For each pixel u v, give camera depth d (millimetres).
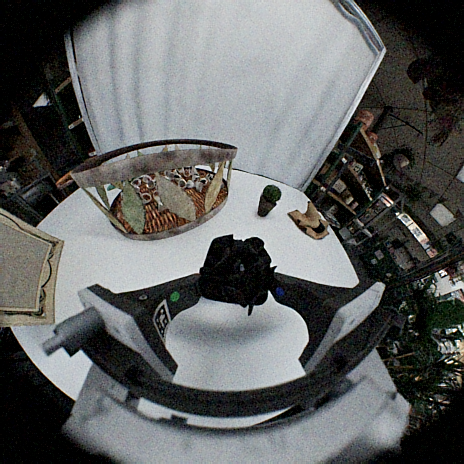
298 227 255
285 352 74
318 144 298
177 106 156
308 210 261
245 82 118
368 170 556
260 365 61
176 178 204
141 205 78
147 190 178
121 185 138
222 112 210
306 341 85
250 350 74
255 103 190
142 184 194
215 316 94
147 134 198
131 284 77
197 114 206
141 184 187
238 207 233
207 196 142
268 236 200
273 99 170
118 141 160
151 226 129
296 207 336
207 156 90
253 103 189
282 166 423
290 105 183
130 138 178
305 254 197
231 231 182
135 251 104
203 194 213
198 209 184
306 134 274
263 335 89
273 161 411
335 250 249
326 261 203
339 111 138
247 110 212
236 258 83
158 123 187
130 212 74
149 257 109
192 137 283
